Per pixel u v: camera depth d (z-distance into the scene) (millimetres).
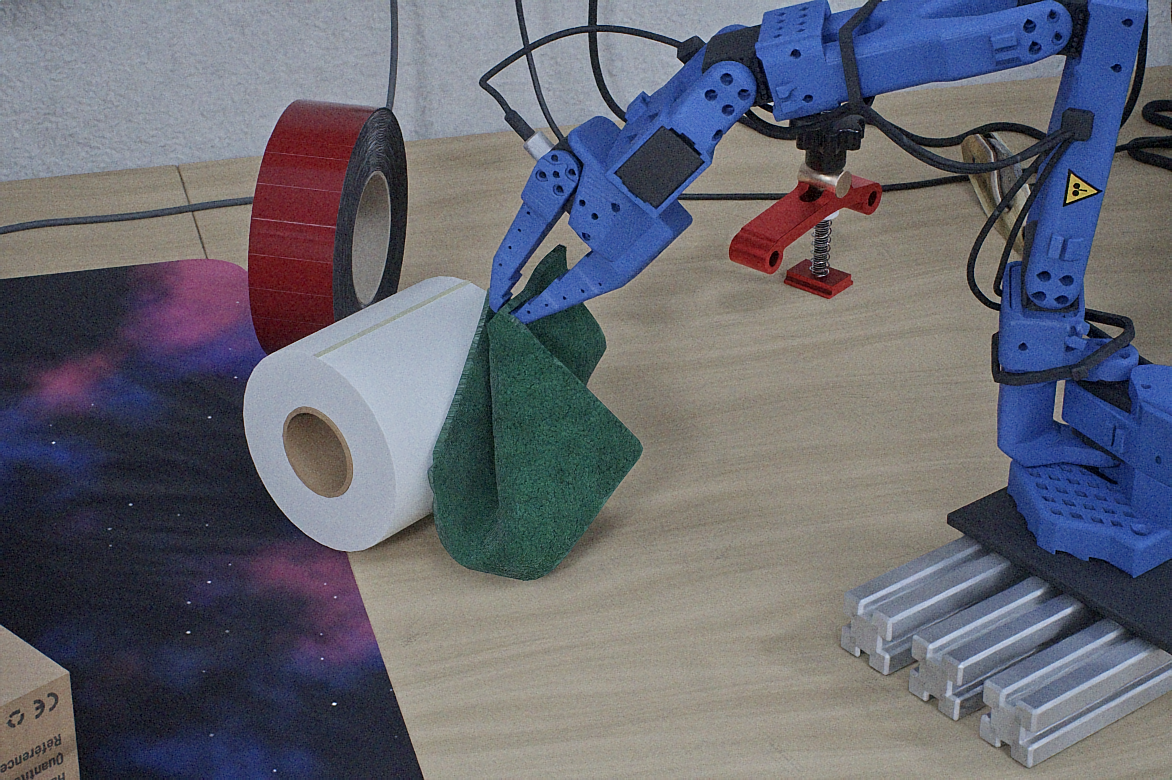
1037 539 1261
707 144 1205
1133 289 1558
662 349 1492
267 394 1306
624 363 1479
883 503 1360
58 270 1564
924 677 1212
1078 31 1179
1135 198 1659
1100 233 1618
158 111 1682
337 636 1256
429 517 1345
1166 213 1642
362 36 1693
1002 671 1218
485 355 1298
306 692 1219
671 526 1340
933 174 1685
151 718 1201
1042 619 1221
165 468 1380
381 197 1477
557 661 1243
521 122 1257
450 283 1339
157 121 1685
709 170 1687
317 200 1389
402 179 1499
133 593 1284
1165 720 1209
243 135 1704
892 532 1338
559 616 1273
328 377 1271
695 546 1325
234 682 1224
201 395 1443
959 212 1640
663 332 1509
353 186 1409
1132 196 1662
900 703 1218
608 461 1291
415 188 1661
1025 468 1286
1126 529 1241
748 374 1470
